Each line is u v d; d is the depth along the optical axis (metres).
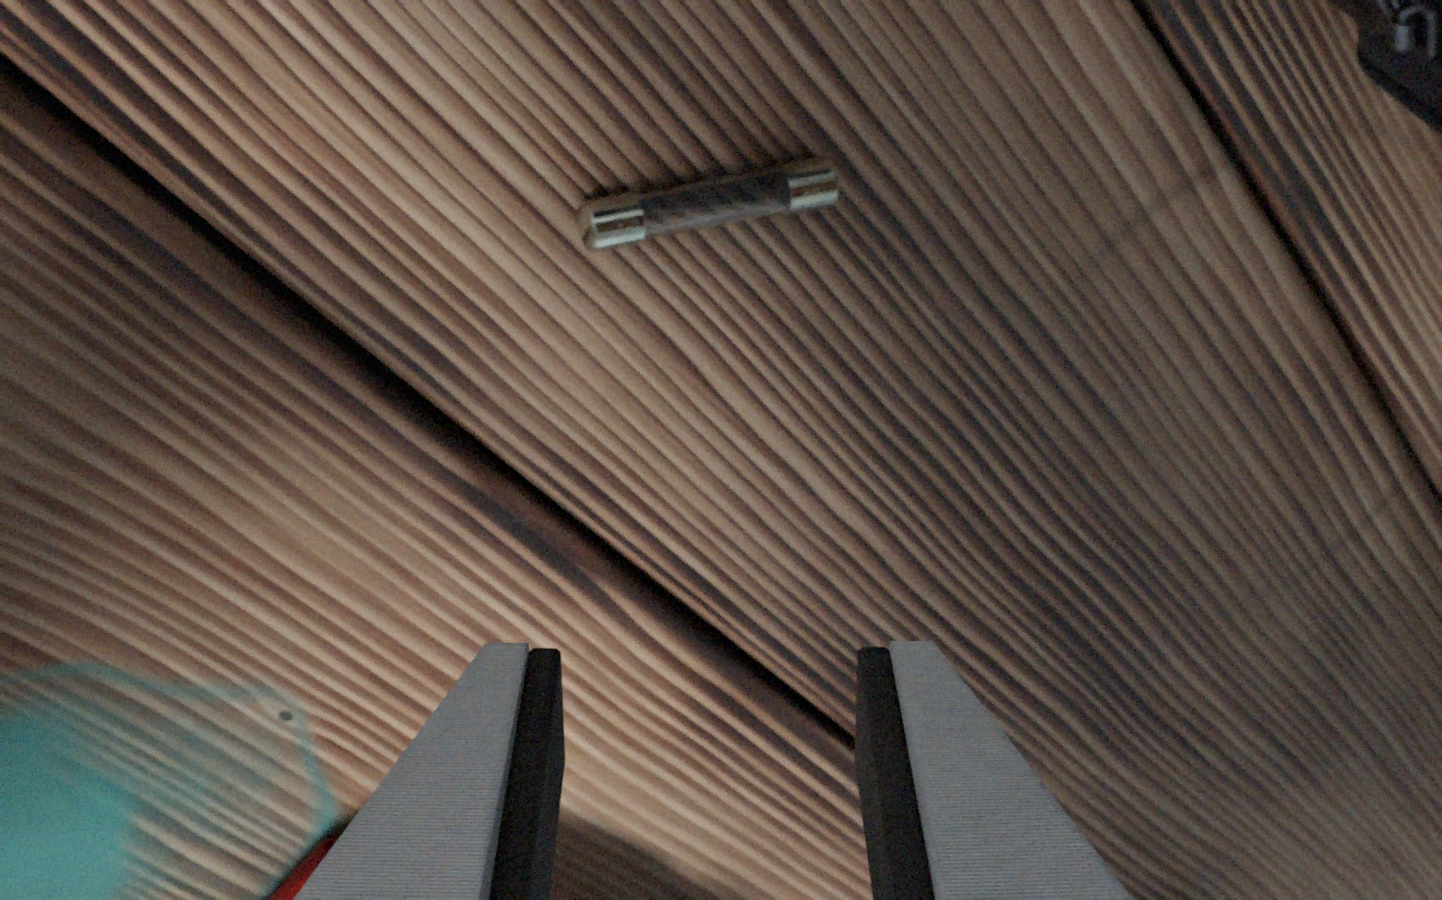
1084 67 0.266
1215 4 0.269
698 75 0.244
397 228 0.240
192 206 0.228
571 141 0.242
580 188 0.247
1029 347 0.292
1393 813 0.417
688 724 0.311
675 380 0.270
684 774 0.318
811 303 0.272
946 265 0.277
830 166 0.254
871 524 0.301
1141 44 0.268
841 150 0.259
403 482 0.262
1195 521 0.331
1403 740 0.401
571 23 0.233
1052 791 0.360
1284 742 0.382
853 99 0.255
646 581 0.295
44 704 0.259
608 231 0.244
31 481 0.240
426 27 0.226
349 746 0.286
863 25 0.249
